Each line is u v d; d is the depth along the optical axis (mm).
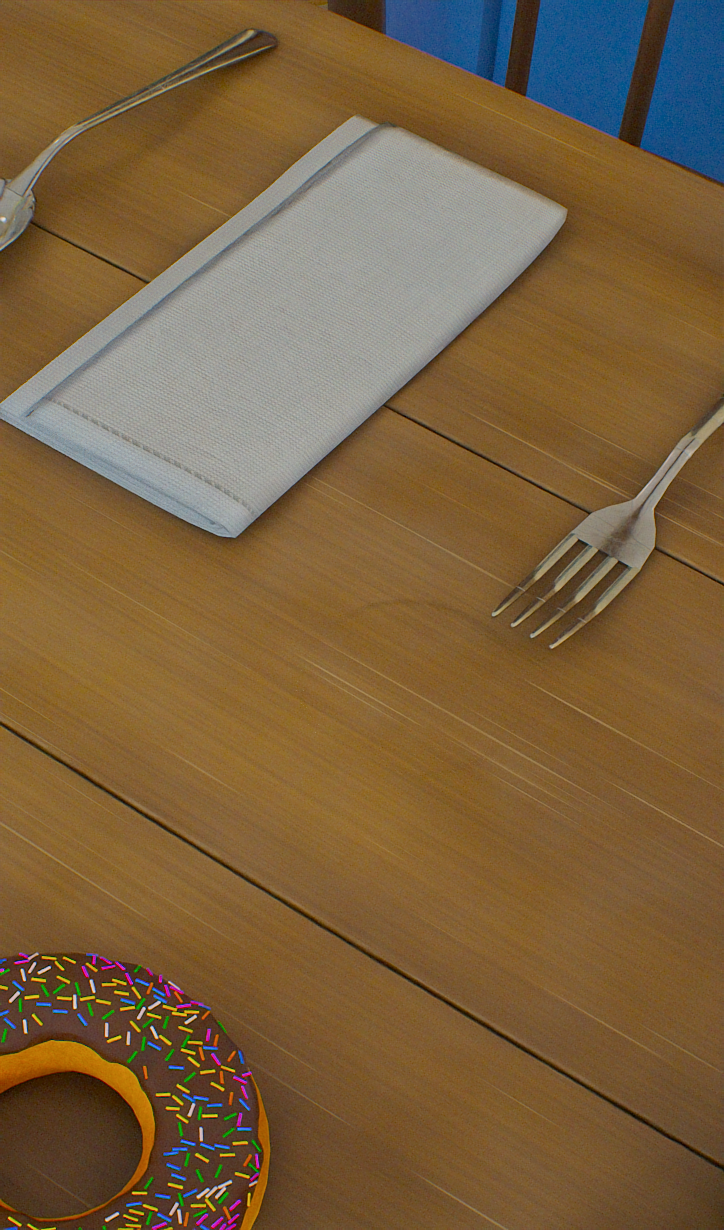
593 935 554
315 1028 532
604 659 612
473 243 711
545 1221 502
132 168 740
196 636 609
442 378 681
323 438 653
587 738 594
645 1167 512
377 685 602
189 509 633
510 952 549
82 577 621
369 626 615
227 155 747
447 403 674
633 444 667
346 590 623
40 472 646
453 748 590
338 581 625
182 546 631
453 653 611
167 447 645
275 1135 513
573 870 566
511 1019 537
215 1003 535
